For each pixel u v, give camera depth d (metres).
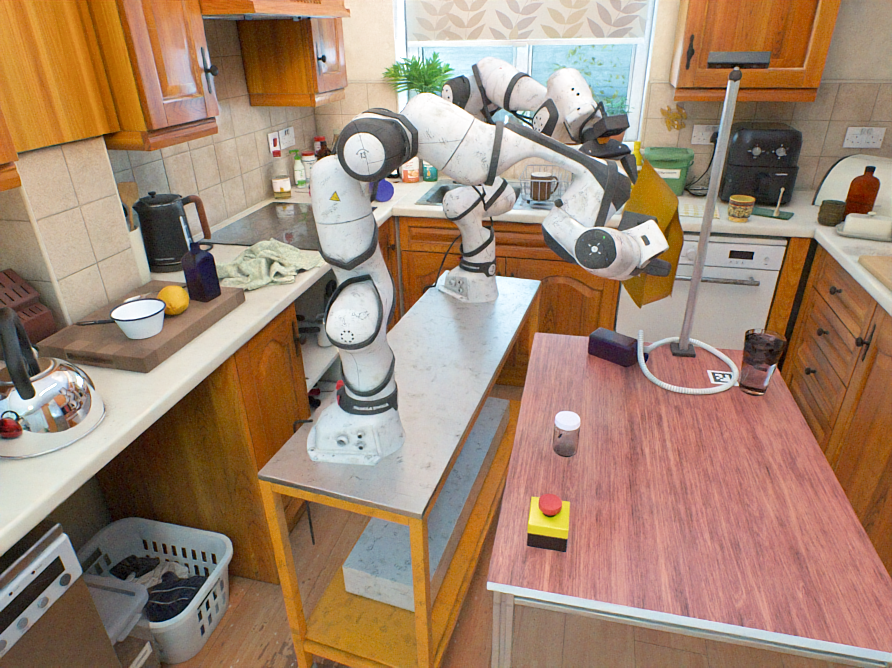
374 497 1.170
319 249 1.108
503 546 1.014
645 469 1.184
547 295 2.590
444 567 1.626
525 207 2.506
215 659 1.668
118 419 1.172
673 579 0.947
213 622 1.734
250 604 1.828
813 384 2.122
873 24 2.363
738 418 1.332
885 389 1.635
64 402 1.085
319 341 2.335
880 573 0.950
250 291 1.745
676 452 1.229
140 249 1.770
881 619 0.877
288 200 2.696
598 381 1.482
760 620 0.879
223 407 1.586
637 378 1.491
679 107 2.657
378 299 1.139
